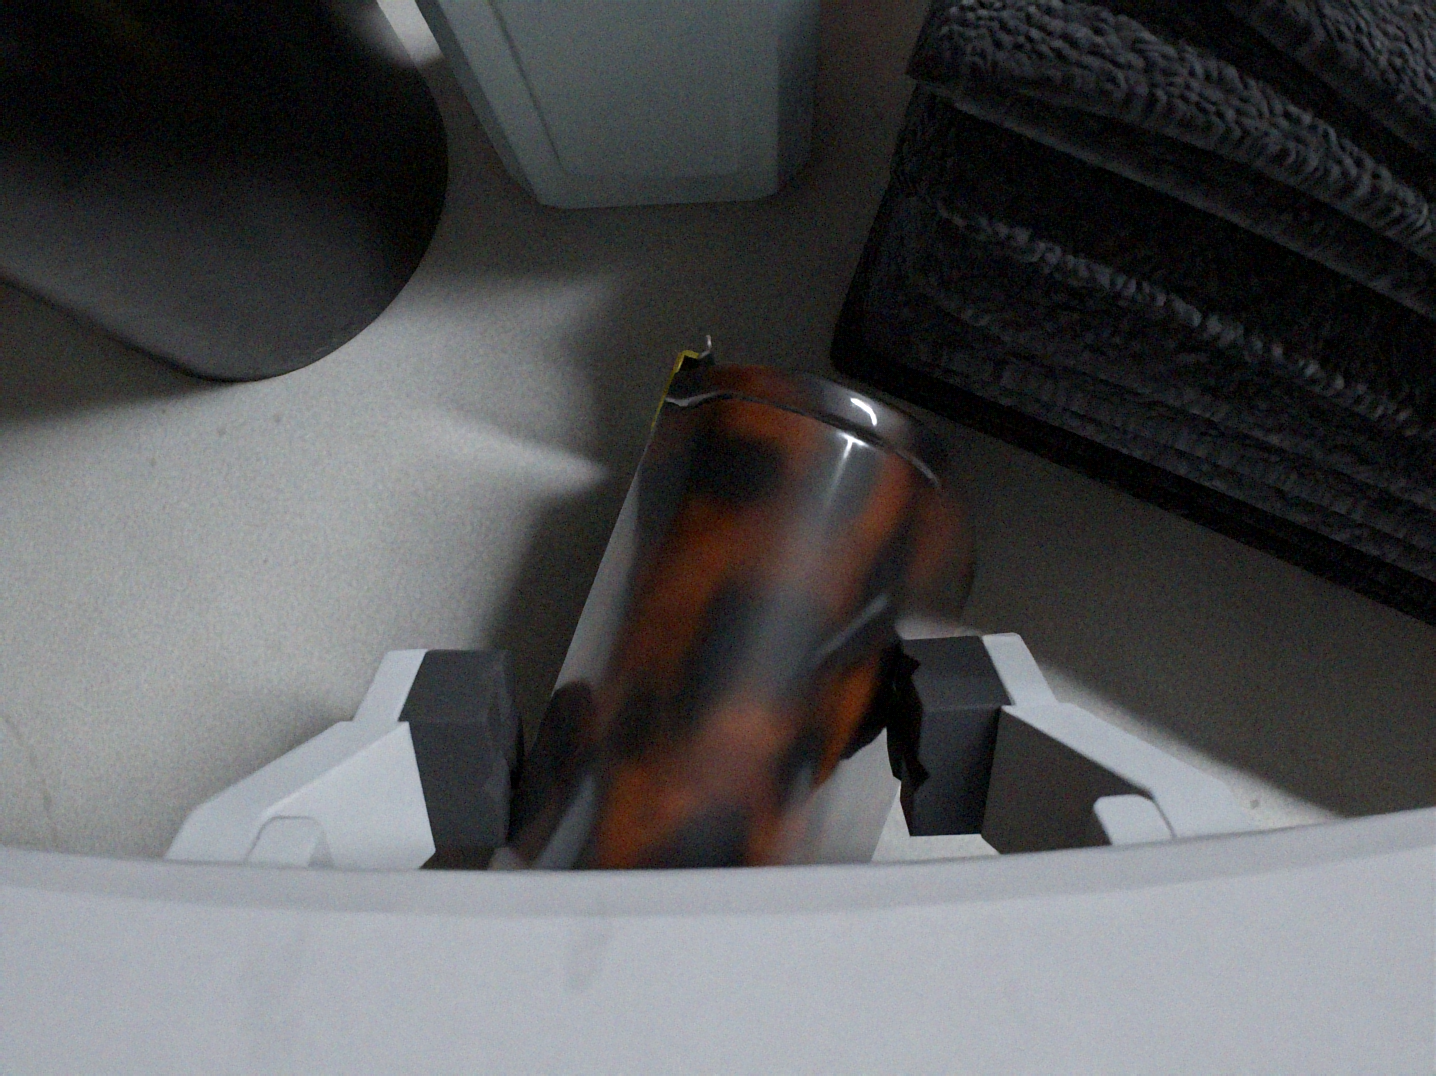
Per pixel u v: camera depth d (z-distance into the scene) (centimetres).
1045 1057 5.5
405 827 10.5
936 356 12.3
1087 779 9.4
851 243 16.9
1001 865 7.1
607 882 7.1
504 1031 5.8
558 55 12.7
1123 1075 5.3
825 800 10.9
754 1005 5.9
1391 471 11.2
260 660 16.7
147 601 17.0
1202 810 8.4
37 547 17.3
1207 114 8.2
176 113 10.4
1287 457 11.7
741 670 9.9
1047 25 8.6
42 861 7.0
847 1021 5.8
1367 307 9.5
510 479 16.8
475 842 11.1
